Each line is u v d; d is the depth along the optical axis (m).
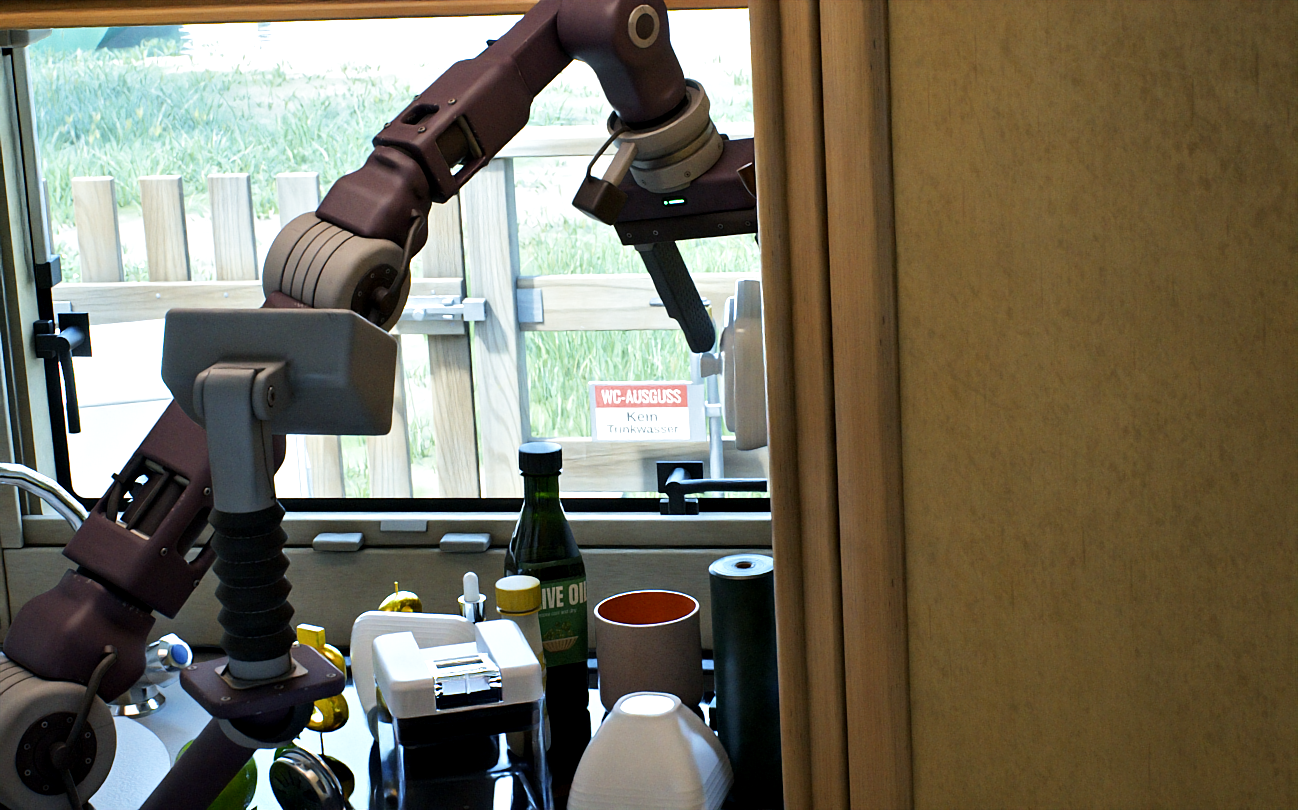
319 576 2.556
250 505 1.334
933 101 1.503
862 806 1.664
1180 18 1.334
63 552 1.823
